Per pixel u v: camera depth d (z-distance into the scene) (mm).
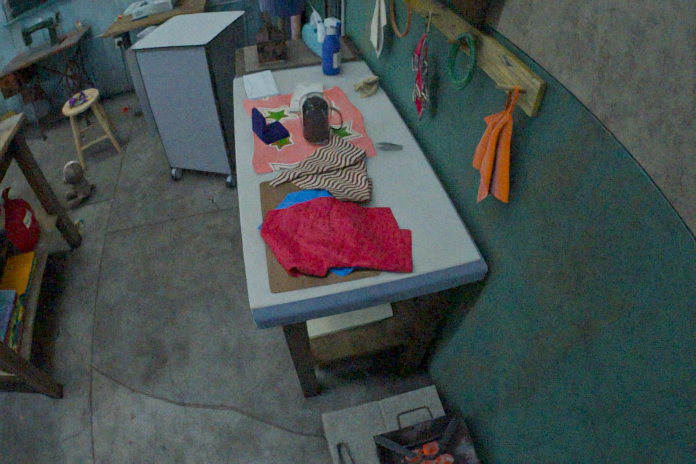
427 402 1205
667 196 362
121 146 2407
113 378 1374
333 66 1353
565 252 598
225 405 1358
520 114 654
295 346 1005
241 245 1873
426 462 931
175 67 1593
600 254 509
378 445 936
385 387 1435
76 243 1800
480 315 961
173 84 1670
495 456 929
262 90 1302
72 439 1149
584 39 442
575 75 486
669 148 345
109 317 1567
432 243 888
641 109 377
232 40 1720
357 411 1186
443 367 1286
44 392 1184
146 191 2113
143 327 1553
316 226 879
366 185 978
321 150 1091
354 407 1195
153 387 1374
